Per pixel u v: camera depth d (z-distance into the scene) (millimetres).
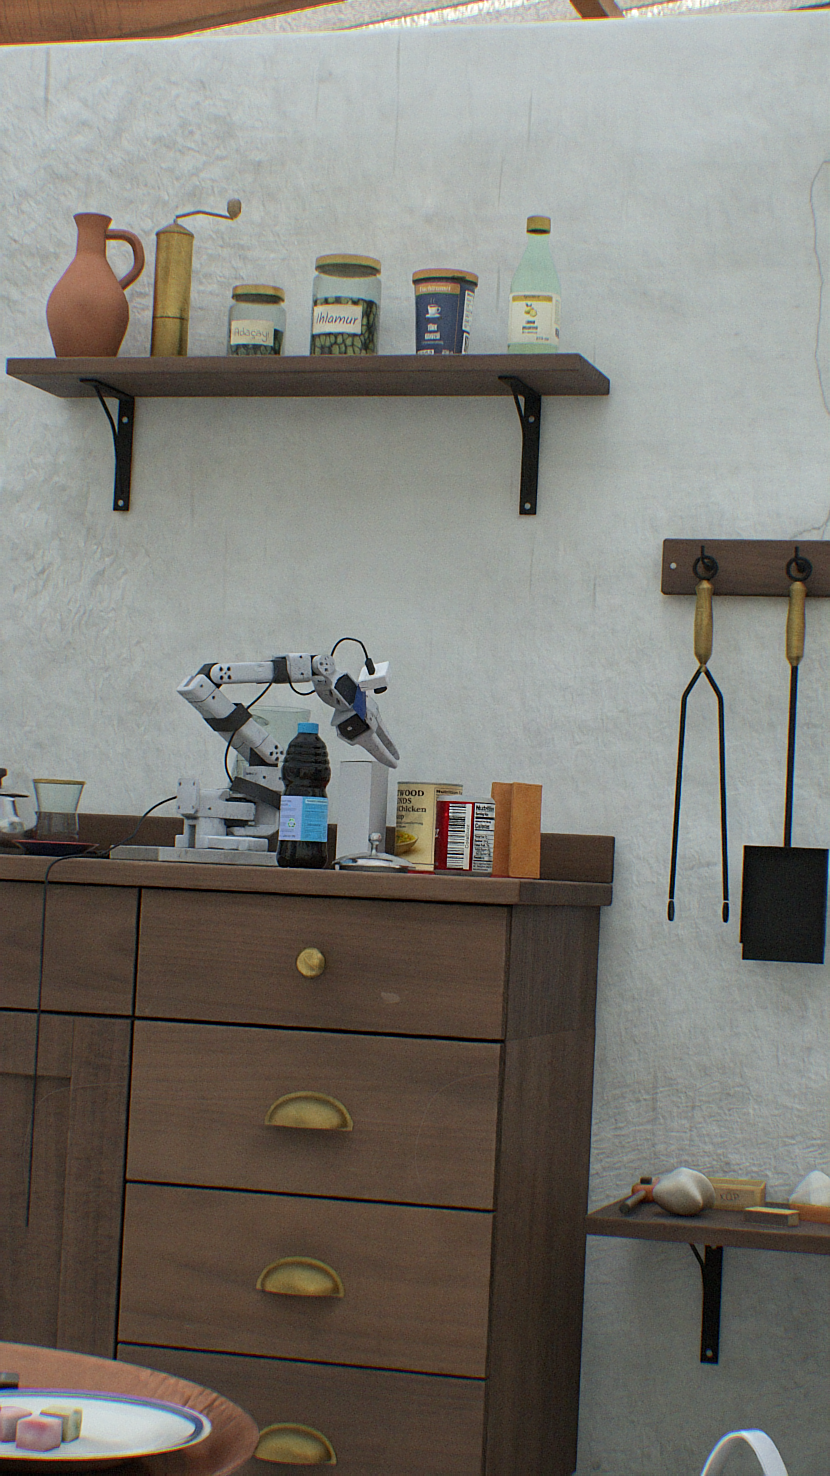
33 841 3217
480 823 3115
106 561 3695
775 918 3368
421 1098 3042
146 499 3685
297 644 3612
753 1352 3387
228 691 3636
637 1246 3435
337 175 3635
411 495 3581
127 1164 3135
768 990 3409
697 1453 3398
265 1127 3091
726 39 3497
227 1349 3088
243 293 3533
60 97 3757
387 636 3577
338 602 3600
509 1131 3062
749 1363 3387
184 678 3654
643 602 3484
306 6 4859
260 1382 3074
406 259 3601
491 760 3527
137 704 3671
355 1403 3042
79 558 3707
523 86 3569
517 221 3561
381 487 3593
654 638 3477
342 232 3629
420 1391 3022
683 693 3410
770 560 3421
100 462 3707
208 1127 3110
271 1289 3053
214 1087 3111
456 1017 3036
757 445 3454
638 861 3466
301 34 3670
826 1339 3363
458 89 3594
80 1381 2130
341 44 3644
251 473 3645
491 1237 3011
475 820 3112
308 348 3633
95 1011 3157
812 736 3413
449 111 3596
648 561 3485
